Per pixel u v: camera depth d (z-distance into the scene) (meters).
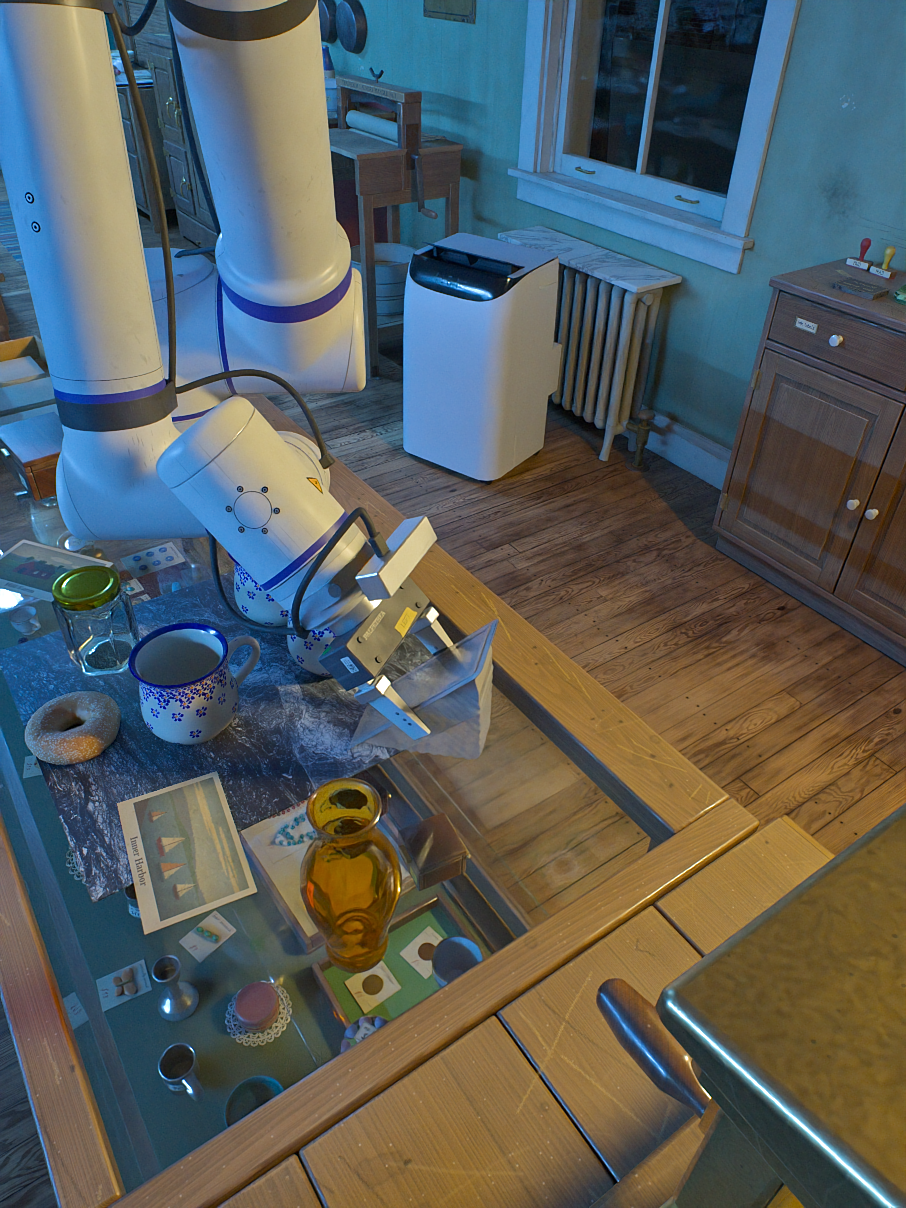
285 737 0.822
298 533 0.692
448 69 3.466
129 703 0.854
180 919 0.668
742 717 2.130
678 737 2.073
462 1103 0.568
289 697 0.865
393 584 0.672
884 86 2.123
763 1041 0.119
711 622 2.425
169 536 0.828
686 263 2.812
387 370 3.783
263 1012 1.115
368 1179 0.533
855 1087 0.112
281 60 0.731
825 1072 0.114
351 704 0.858
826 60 2.218
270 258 0.917
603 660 2.289
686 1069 0.416
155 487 0.788
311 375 1.075
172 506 0.795
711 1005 0.124
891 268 2.263
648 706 2.155
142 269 0.728
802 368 2.203
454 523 2.809
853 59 2.162
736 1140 0.147
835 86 2.222
